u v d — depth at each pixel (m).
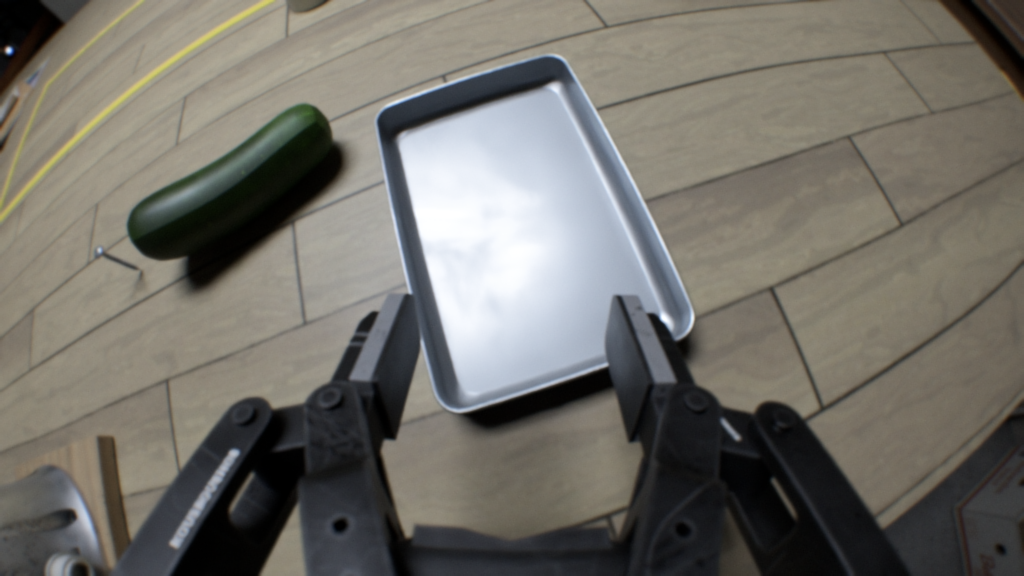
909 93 0.204
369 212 0.217
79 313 0.232
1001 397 0.139
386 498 0.066
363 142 0.233
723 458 0.070
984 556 0.547
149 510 0.180
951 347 0.154
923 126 0.195
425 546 0.052
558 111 0.220
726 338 0.176
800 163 0.197
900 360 0.159
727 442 0.070
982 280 0.160
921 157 0.189
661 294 0.182
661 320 0.104
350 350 0.094
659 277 0.182
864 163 0.192
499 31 0.249
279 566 0.166
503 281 0.194
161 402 0.199
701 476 0.055
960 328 0.156
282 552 0.168
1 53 1.392
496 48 0.244
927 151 0.189
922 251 0.172
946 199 0.178
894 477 0.143
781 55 0.222
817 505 0.051
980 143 0.186
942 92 0.202
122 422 0.199
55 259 0.258
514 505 0.166
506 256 0.197
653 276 0.185
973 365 0.149
